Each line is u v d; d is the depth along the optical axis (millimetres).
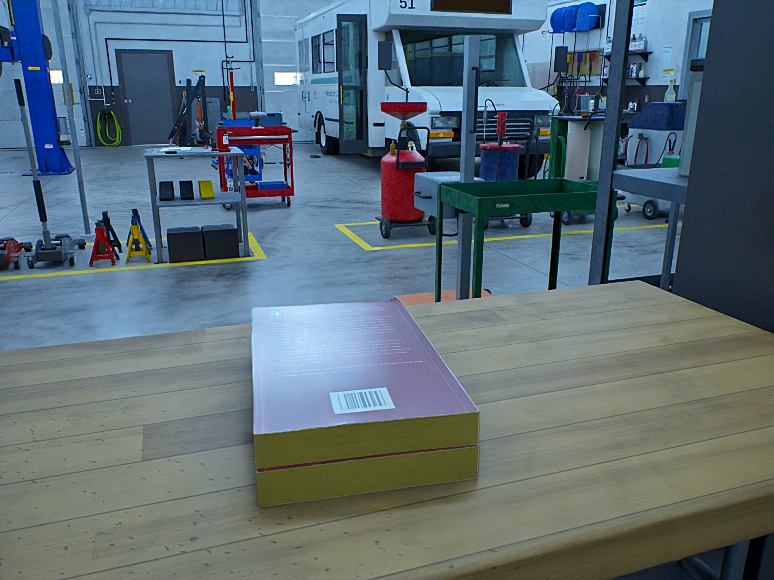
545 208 2623
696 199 631
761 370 444
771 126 545
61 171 9899
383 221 5529
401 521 288
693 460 336
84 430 364
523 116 8488
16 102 13784
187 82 11555
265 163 10144
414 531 281
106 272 4526
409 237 5621
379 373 351
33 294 4037
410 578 255
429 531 281
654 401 399
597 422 374
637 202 6603
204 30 14635
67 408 389
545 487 313
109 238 5080
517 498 304
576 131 5963
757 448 347
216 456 339
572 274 4499
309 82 13230
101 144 14604
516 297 600
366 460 302
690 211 640
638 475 323
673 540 298
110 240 5087
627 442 353
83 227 6003
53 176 9528
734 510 306
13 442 352
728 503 304
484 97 8410
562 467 329
